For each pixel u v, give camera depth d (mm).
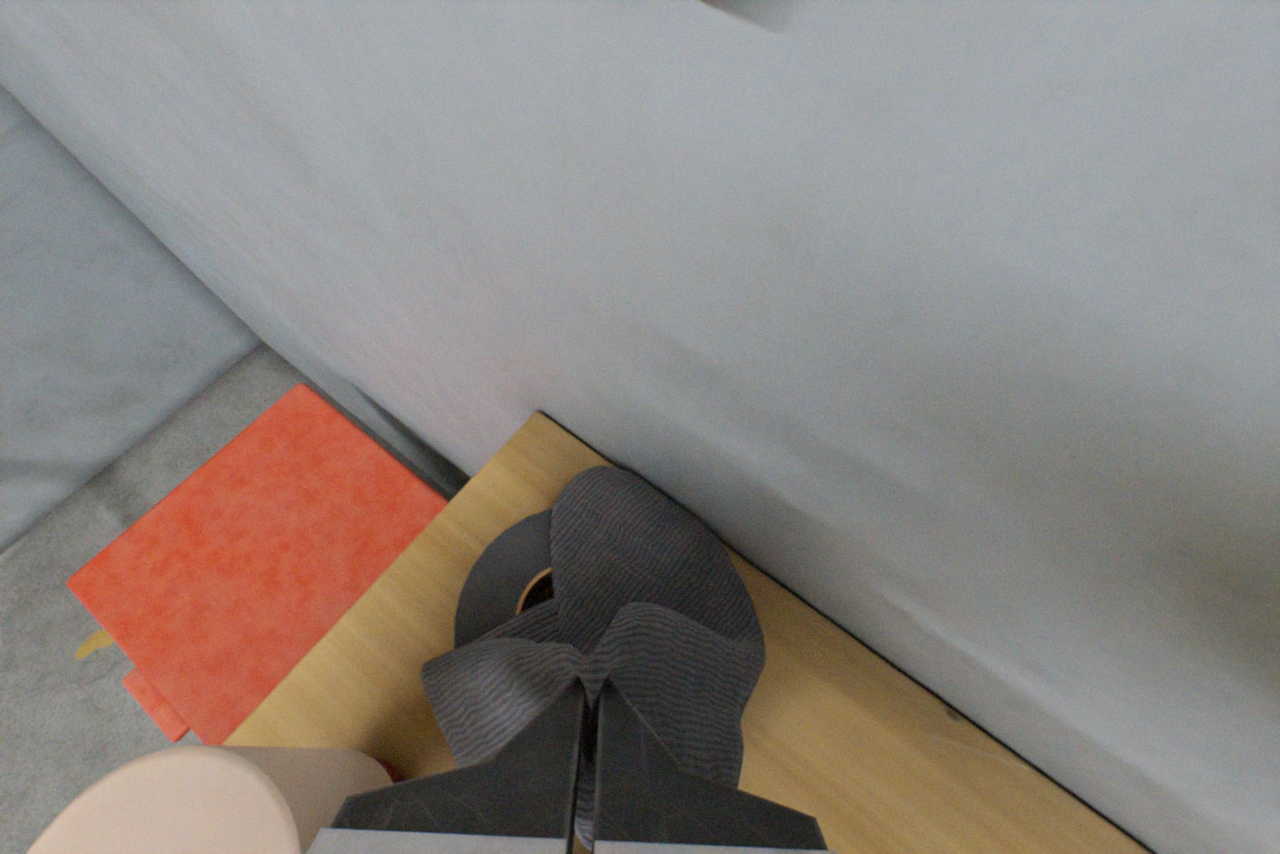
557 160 129
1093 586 122
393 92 152
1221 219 63
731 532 245
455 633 217
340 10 139
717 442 187
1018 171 72
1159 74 57
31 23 370
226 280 825
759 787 217
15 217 877
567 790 99
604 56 99
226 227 482
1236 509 87
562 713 128
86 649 1064
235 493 643
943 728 226
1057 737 191
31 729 1007
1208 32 53
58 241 937
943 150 76
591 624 213
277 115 217
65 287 981
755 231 107
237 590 597
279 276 498
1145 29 56
